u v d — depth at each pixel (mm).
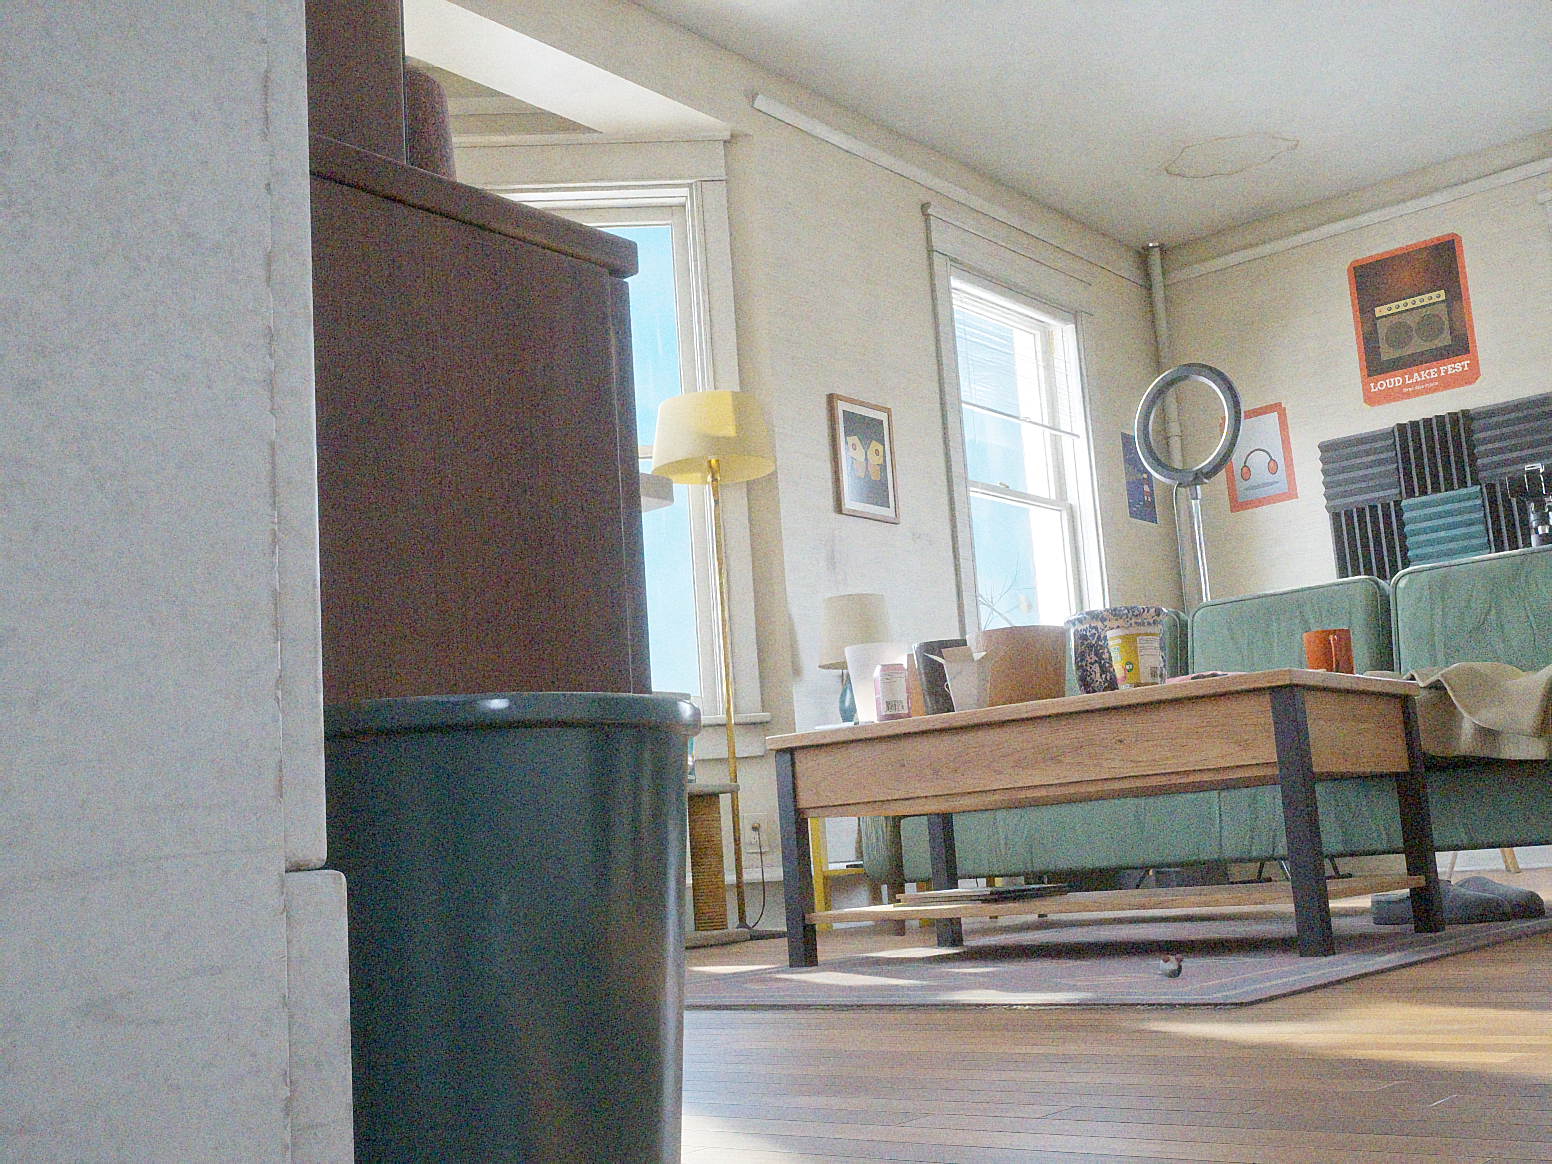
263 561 475
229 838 453
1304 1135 1081
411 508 881
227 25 494
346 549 845
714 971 3318
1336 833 3549
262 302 488
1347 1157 999
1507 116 6282
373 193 894
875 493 5577
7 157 435
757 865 5014
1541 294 6397
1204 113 6074
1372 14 5421
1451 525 6512
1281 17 5399
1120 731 2772
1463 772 3395
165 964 434
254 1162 444
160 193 468
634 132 5309
